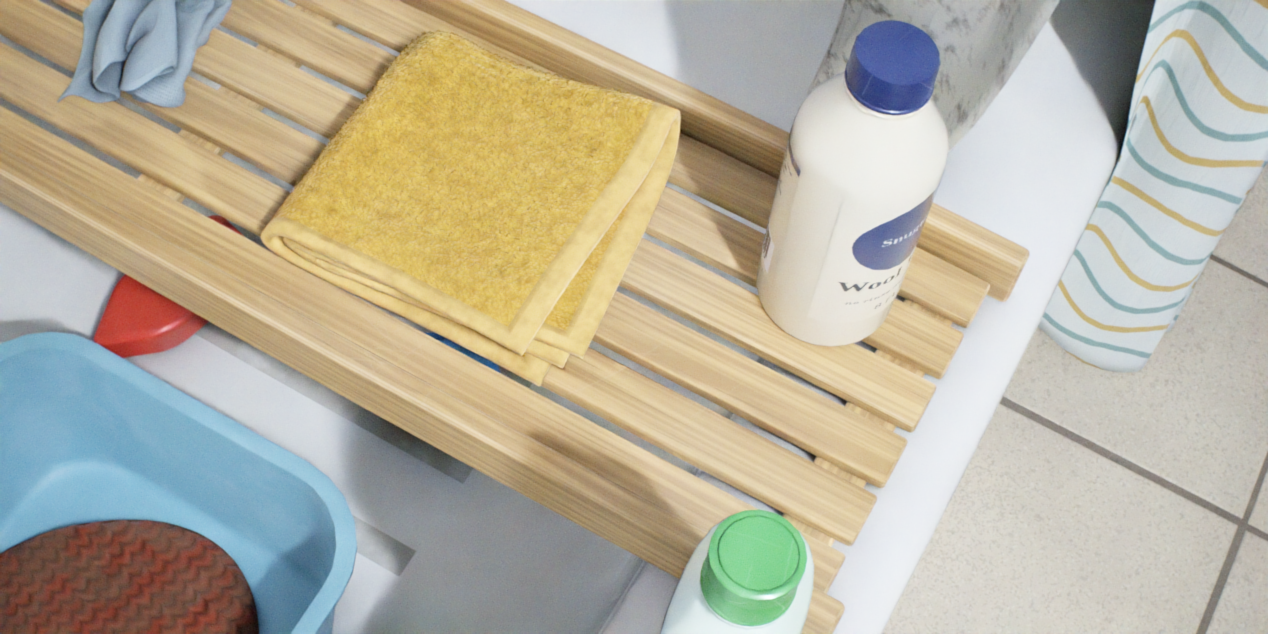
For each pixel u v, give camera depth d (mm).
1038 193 790
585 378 702
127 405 935
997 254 730
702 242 742
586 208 719
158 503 999
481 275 698
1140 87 794
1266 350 1199
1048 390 1168
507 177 728
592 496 655
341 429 1039
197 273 694
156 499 1000
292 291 714
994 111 814
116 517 991
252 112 762
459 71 750
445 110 742
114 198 732
